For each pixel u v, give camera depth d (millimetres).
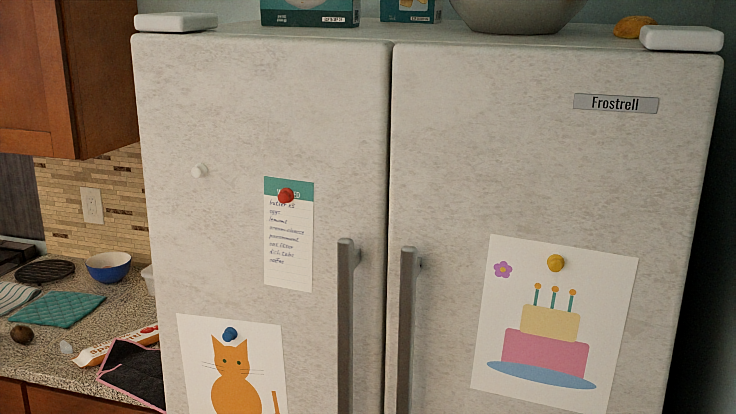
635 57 901
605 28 1397
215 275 1215
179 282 1245
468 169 1015
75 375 1635
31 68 1765
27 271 2170
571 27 1416
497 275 1052
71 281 2144
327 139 1069
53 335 1818
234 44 1068
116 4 1884
